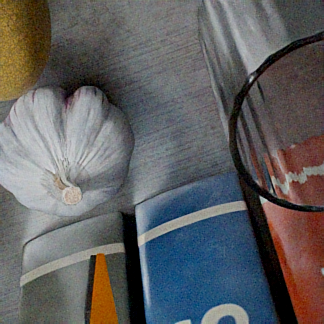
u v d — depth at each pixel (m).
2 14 0.311
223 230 0.371
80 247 0.396
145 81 0.379
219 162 0.404
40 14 0.324
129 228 0.419
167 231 0.383
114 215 0.410
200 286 0.347
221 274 0.349
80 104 0.349
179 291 0.349
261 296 0.334
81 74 0.375
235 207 0.383
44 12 0.328
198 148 0.399
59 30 0.363
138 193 0.409
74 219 0.414
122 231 0.400
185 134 0.395
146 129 0.392
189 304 0.341
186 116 0.390
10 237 0.416
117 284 0.369
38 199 0.355
